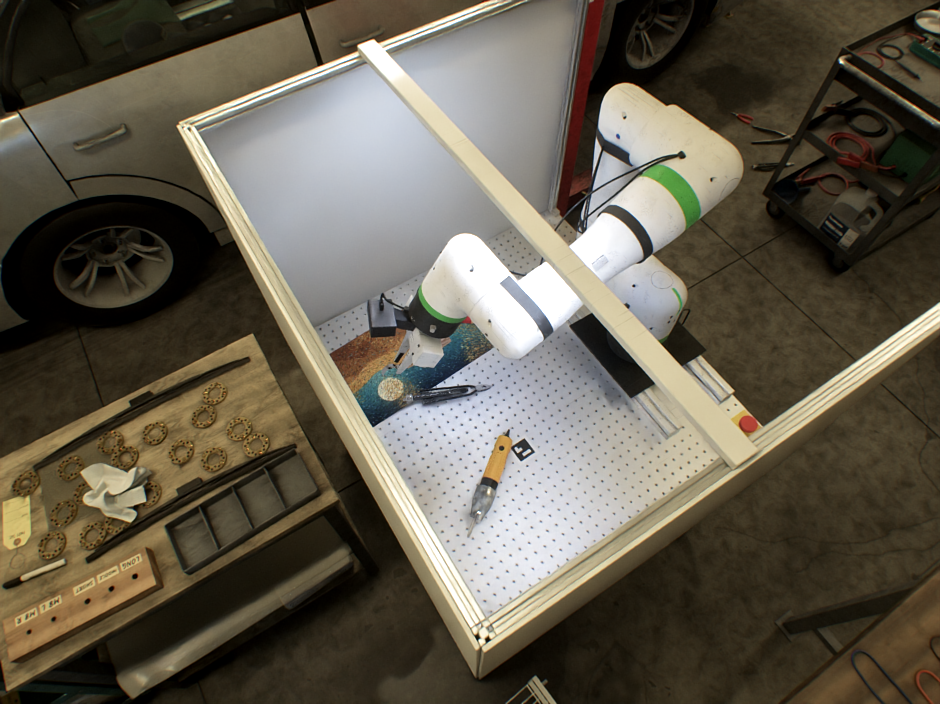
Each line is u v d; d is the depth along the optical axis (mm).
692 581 2063
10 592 1292
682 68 3459
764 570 2072
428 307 1091
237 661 1981
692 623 1996
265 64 2128
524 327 994
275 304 938
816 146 2433
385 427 1535
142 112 2023
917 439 2291
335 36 2192
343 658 1977
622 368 1547
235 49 2058
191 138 1030
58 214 2136
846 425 2330
